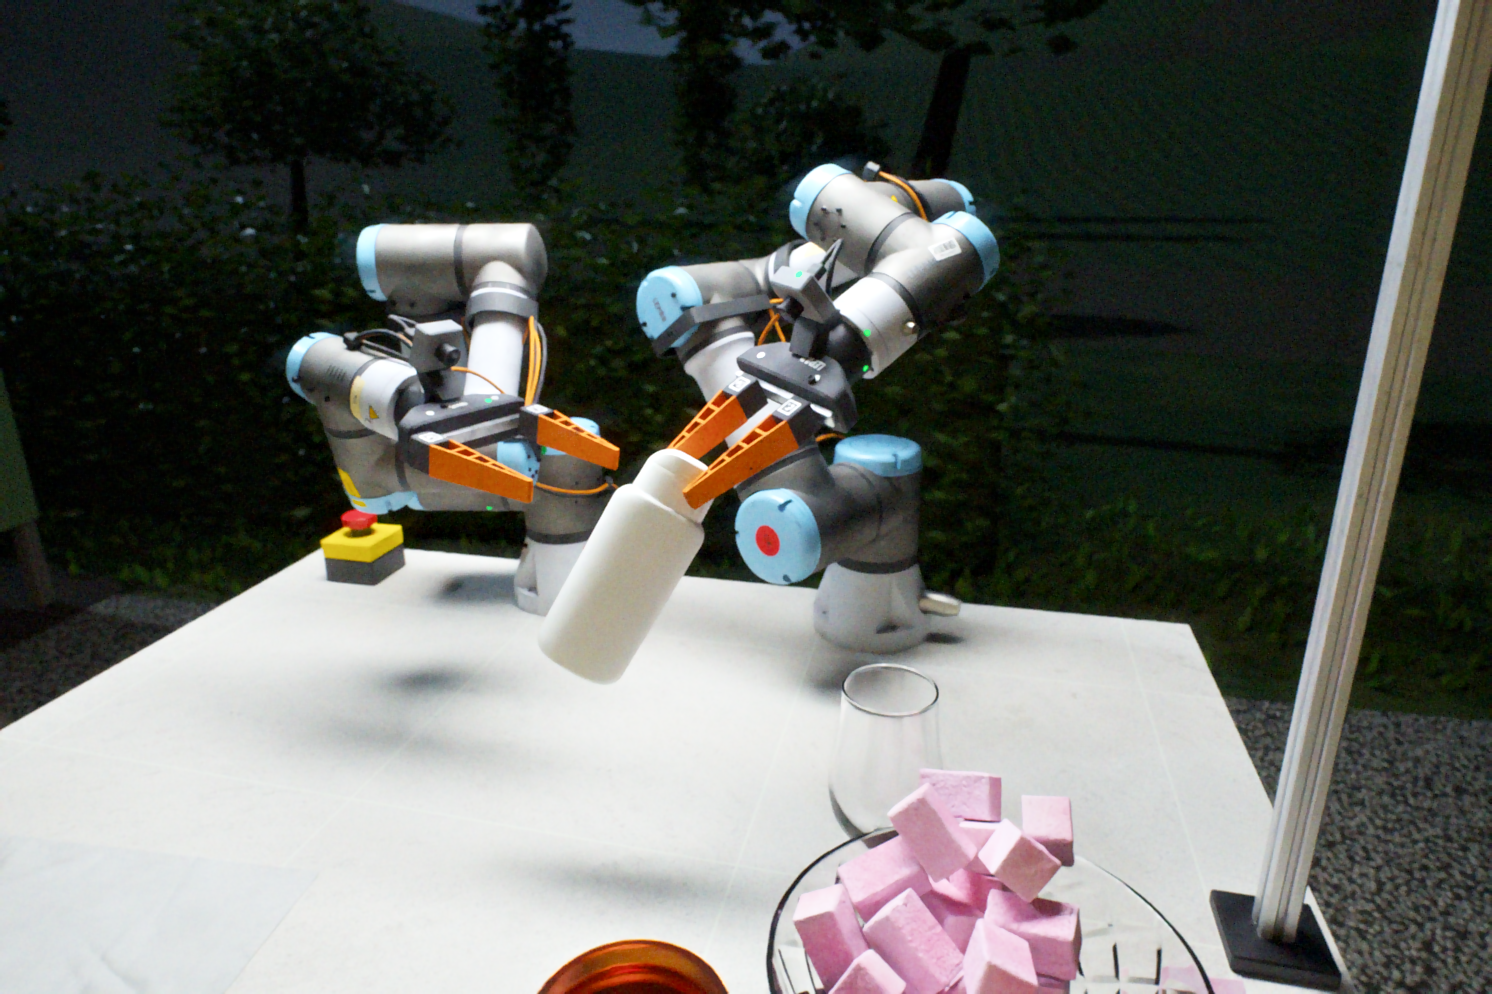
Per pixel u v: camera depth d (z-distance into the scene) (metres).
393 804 0.730
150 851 0.680
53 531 3.636
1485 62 0.419
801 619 1.027
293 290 3.398
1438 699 2.467
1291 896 0.565
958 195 0.816
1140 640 0.972
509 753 0.793
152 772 0.773
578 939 0.598
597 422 3.264
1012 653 0.949
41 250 3.776
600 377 3.049
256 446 3.592
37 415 3.766
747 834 0.692
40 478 3.643
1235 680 2.573
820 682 0.899
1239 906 0.602
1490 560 3.200
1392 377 0.466
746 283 0.916
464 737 0.817
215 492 3.700
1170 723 0.825
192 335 3.498
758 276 0.931
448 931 0.606
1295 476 4.417
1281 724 2.345
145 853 0.678
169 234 3.434
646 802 0.729
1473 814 2.008
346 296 3.135
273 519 3.698
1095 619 1.019
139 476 3.734
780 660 0.941
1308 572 3.256
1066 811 0.490
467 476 0.663
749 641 0.980
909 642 0.958
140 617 2.996
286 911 0.623
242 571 3.372
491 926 0.609
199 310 3.459
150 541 3.662
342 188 3.347
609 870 0.658
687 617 1.035
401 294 0.915
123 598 3.134
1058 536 3.609
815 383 0.638
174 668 0.938
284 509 3.656
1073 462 4.650
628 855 0.672
